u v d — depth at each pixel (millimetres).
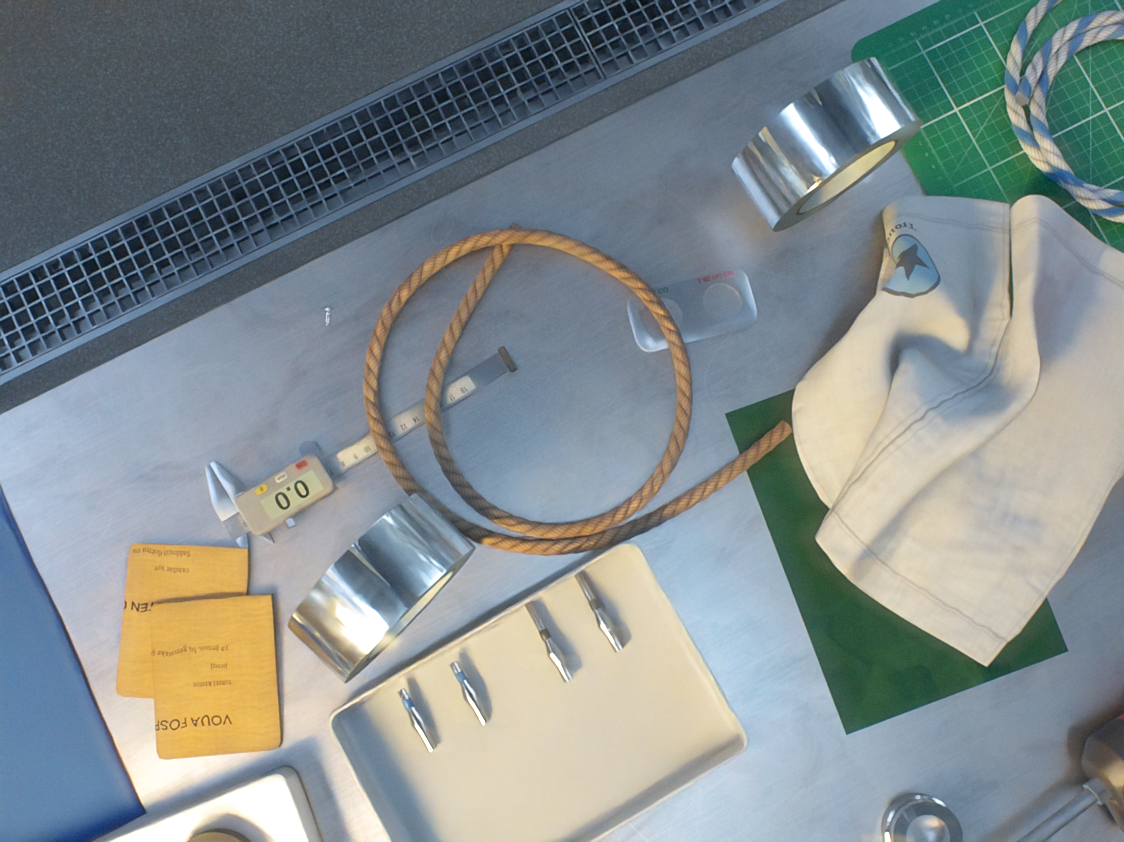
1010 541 802
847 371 778
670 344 811
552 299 828
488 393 819
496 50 1806
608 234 833
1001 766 792
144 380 818
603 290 829
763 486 813
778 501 812
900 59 848
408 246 831
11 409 816
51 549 804
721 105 845
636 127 843
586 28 1874
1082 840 787
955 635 800
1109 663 801
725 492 812
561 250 832
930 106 844
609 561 803
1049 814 789
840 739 793
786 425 807
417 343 823
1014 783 791
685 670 795
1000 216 832
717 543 808
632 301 823
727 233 834
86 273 1750
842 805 788
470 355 822
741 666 799
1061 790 791
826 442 804
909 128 750
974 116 844
